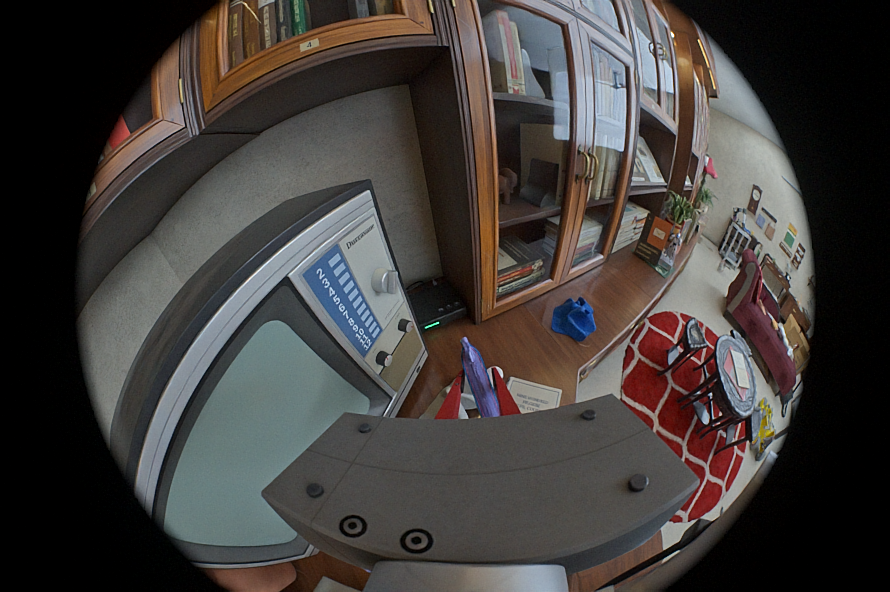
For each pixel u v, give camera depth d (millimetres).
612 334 495
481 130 273
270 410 152
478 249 431
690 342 690
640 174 533
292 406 182
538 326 569
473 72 199
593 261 672
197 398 73
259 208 387
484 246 433
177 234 255
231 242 208
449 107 257
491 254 455
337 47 115
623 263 707
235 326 113
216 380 98
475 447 63
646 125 527
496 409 151
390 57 172
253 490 97
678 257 680
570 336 524
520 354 516
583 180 411
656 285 585
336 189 229
